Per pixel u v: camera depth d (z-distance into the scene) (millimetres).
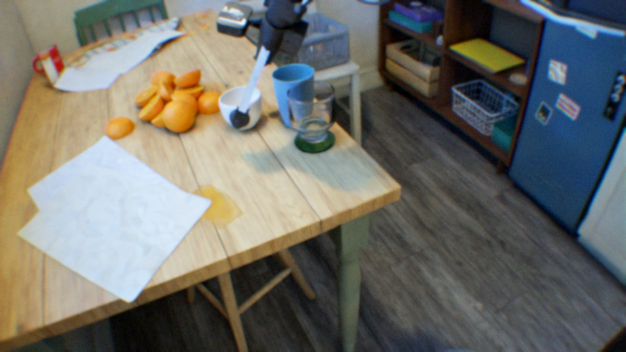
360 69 2327
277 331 1290
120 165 796
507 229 1518
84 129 931
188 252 609
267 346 1251
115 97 1044
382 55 2273
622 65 967
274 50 608
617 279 1259
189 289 1335
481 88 2042
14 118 1085
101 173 779
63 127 955
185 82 928
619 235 1168
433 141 1988
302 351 1229
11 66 1151
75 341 996
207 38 1304
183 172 760
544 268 1355
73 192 742
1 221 698
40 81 1242
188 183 734
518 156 1550
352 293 923
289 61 1608
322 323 1300
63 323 529
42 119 1010
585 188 1264
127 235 642
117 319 1352
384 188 681
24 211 715
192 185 729
